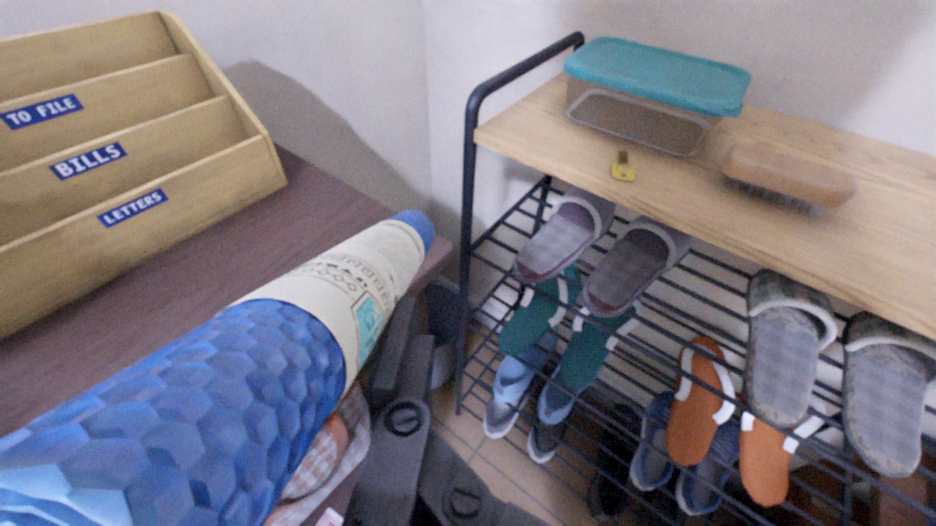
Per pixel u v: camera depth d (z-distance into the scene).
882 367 0.441
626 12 0.514
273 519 0.582
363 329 0.087
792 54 0.440
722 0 0.449
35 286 0.293
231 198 0.388
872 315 0.465
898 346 0.462
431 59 0.760
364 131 0.724
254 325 0.062
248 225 0.388
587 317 0.485
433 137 0.890
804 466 0.760
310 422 0.061
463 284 0.608
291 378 0.059
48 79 0.327
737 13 0.448
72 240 0.298
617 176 0.348
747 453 0.556
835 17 0.404
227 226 0.386
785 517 0.852
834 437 0.711
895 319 0.268
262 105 0.544
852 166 0.381
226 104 0.379
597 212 0.549
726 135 0.414
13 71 0.309
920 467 0.378
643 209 0.336
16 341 0.291
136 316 0.310
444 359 0.970
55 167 0.299
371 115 0.719
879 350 0.457
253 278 0.342
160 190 0.332
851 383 0.426
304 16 0.533
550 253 0.538
